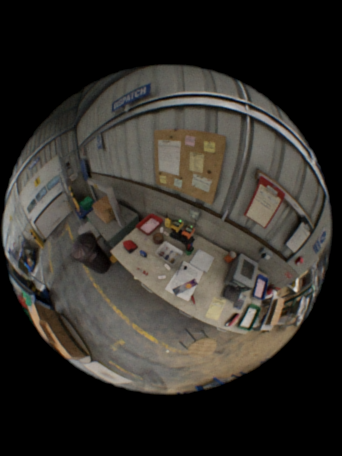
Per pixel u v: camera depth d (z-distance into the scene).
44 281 1.021
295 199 0.249
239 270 0.656
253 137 0.282
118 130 0.798
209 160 0.564
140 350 0.734
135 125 0.679
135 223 1.507
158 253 0.960
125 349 0.695
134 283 1.572
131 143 0.881
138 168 1.109
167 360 0.595
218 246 1.034
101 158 1.413
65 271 1.479
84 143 1.403
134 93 0.254
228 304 0.619
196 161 0.625
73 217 2.681
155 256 0.946
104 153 1.305
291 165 0.166
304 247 0.243
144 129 0.678
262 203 0.479
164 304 1.358
